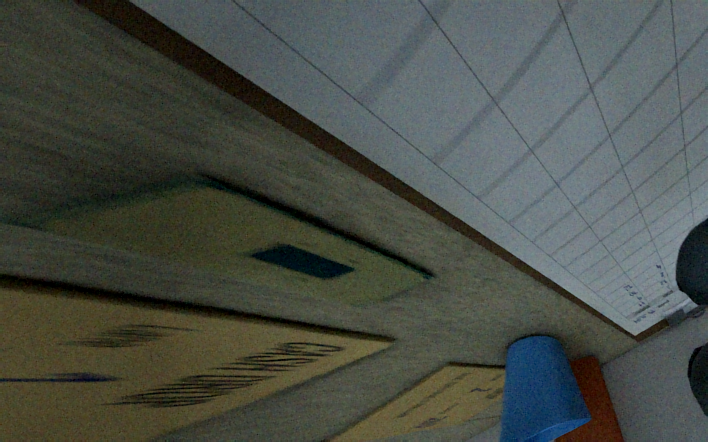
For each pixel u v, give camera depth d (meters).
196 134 0.074
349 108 0.072
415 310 0.132
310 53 0.066
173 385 0.126
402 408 0.208
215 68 0.066
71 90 0.069
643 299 0.212
